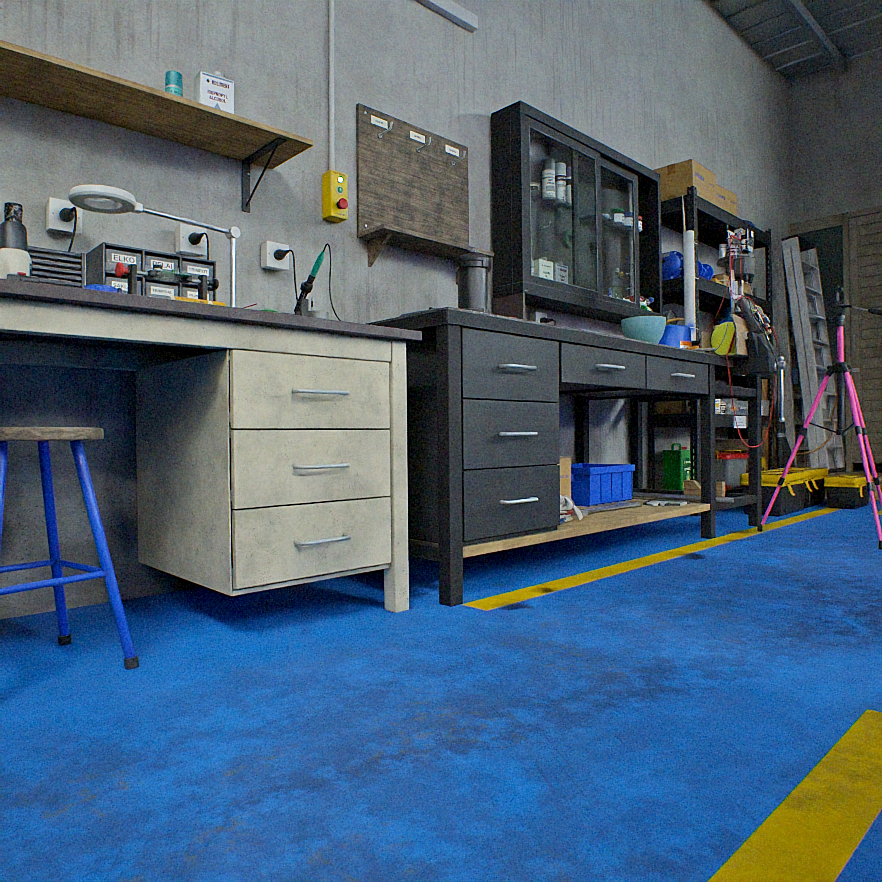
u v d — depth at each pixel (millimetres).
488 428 1981
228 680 1311
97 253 1733
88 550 1902
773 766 938
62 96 1762
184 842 774
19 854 742
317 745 1030
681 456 3951
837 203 5531
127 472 1979
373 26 2612
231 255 2047
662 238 4196
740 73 5085
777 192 5585
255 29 2259
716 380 3296
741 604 1848
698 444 3831
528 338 2110
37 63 1596
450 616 1774
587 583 2147
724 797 860
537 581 2187
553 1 3428
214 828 804
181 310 1377
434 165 2817
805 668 1331
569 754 992
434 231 2817
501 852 755
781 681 1265
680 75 4392
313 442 1638
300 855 751
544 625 1679
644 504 2993
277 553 1569
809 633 1564
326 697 1224
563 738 1046
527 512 2106
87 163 1895
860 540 2885
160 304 1346
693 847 755
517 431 2072
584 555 2645
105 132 1928
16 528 1775
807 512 3930
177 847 764
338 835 791
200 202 2132
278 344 1573
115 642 1554
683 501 3019
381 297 2644
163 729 1085
